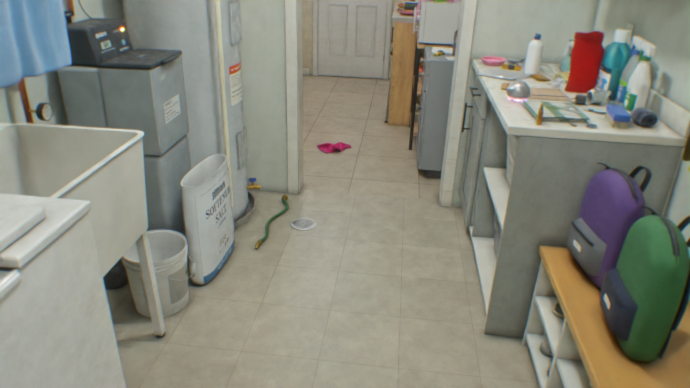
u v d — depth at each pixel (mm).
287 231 2886
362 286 2442
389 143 4196
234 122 2722
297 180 3263
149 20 2355
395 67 4410
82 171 1827
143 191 1787
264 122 3140
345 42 6051
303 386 1881
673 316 1288
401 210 3149
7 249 953
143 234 1861
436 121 3424
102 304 1236
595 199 1677
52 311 1047
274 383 1890
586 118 1822
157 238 2297
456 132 3008
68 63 1499
